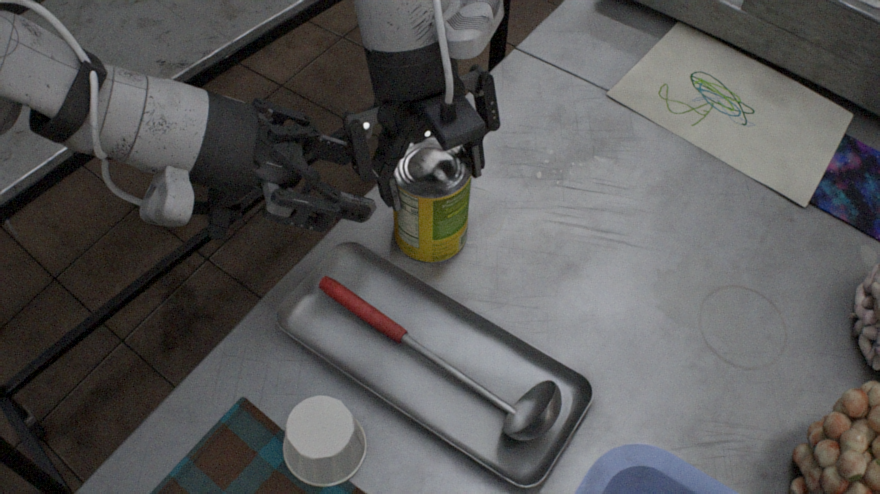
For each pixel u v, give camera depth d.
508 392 0.627
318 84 2.198
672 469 0.448
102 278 1.754
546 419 0.556
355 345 0.656
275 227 1.855
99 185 1.947
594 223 0.746
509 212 0.754
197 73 0.906
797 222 0.748
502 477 0.582
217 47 0.911
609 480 0.445
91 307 1.700
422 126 0.615
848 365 0.638
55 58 0.459
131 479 0.574
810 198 0.765
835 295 0.688
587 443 0.599
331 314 0.676
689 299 0.688
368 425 0.610
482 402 0.621
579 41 0.934
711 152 0.810
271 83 2.203
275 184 0.565
